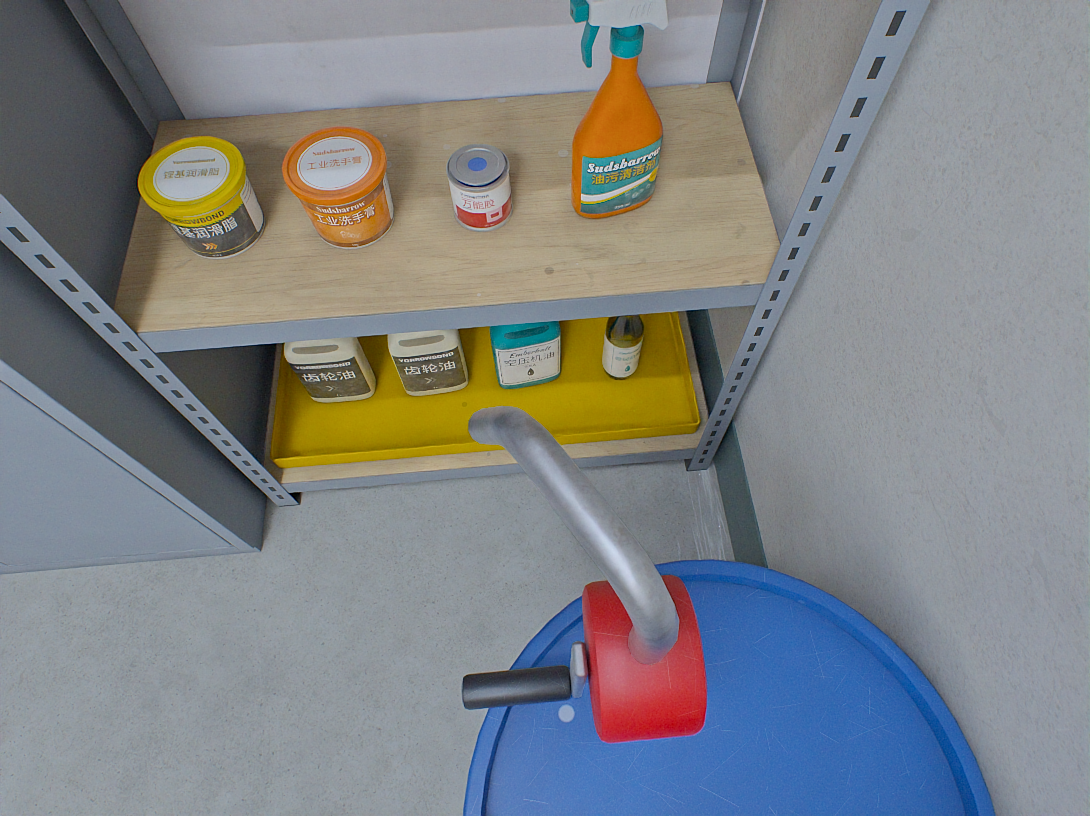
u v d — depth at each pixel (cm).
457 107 96.7
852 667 58.7
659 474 131.9
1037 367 47.3
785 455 96.0
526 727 56.9
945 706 55.8
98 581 123.7
